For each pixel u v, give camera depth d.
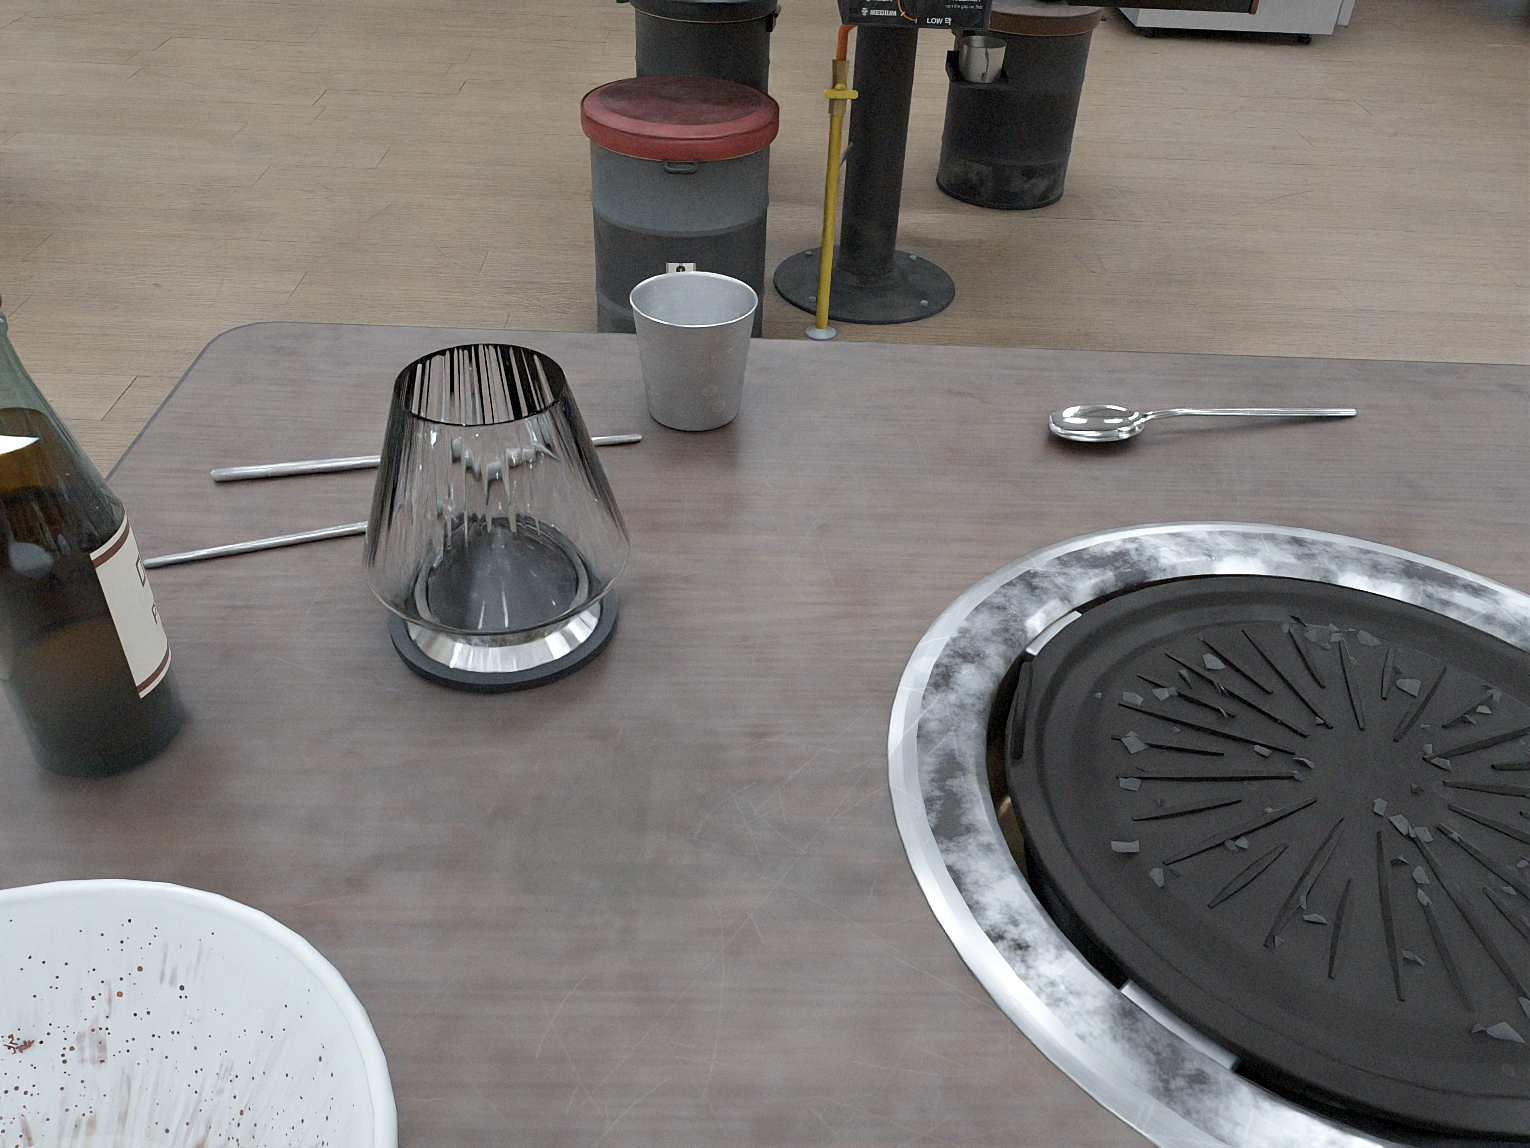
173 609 0.585
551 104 3.497
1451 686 0.574
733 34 2.770
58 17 3.973
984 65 2.173
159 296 2.445
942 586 0.625
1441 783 0.518
